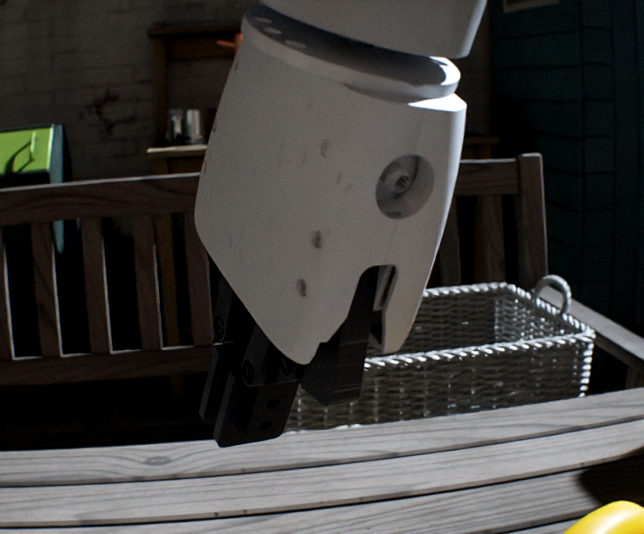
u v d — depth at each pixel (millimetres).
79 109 3032
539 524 576
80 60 2987
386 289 283
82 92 3016
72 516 599
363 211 238
